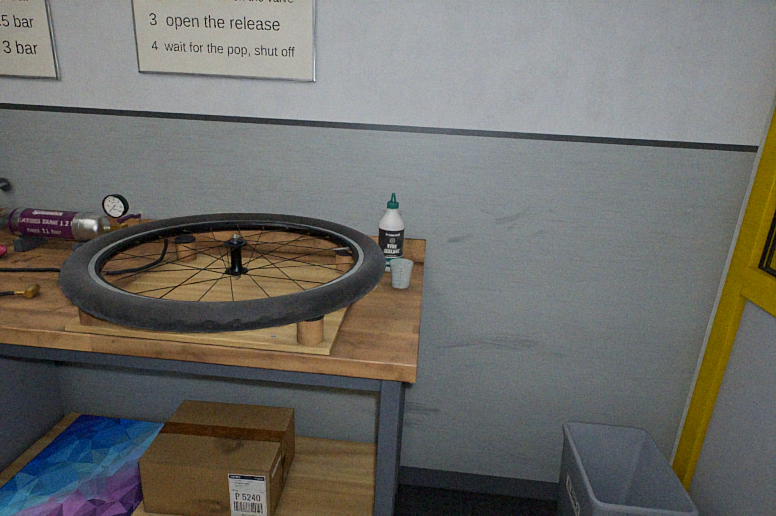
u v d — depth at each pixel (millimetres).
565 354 1585
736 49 1272
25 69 1453
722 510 1428
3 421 1512
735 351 1424
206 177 1513
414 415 1711
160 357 991
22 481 1474
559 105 1354
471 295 1552
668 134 1351
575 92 1340
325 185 1486
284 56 1373
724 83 1299
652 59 1297
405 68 1362
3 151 1550
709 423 1522
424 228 1499
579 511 1318
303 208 1515
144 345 986
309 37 1351
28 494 1430
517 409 1665
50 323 1029
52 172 1556
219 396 1763
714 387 1486
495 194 1446
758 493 1288
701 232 1424
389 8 1319
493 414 1680
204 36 1376
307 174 1481
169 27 1378
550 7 1282
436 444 1740
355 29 1343
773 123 1305
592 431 1485
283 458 1472
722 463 1444
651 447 1417
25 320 1036
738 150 1347
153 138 1491
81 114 1489
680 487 1254
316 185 1489
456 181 1445
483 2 1293
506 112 1373
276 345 963
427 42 1336
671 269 1466
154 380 1768
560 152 1392
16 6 1399
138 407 1813
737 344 1418
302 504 1445
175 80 1431
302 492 1488
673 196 1401
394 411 1014
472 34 1319
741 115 1319
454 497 1759
